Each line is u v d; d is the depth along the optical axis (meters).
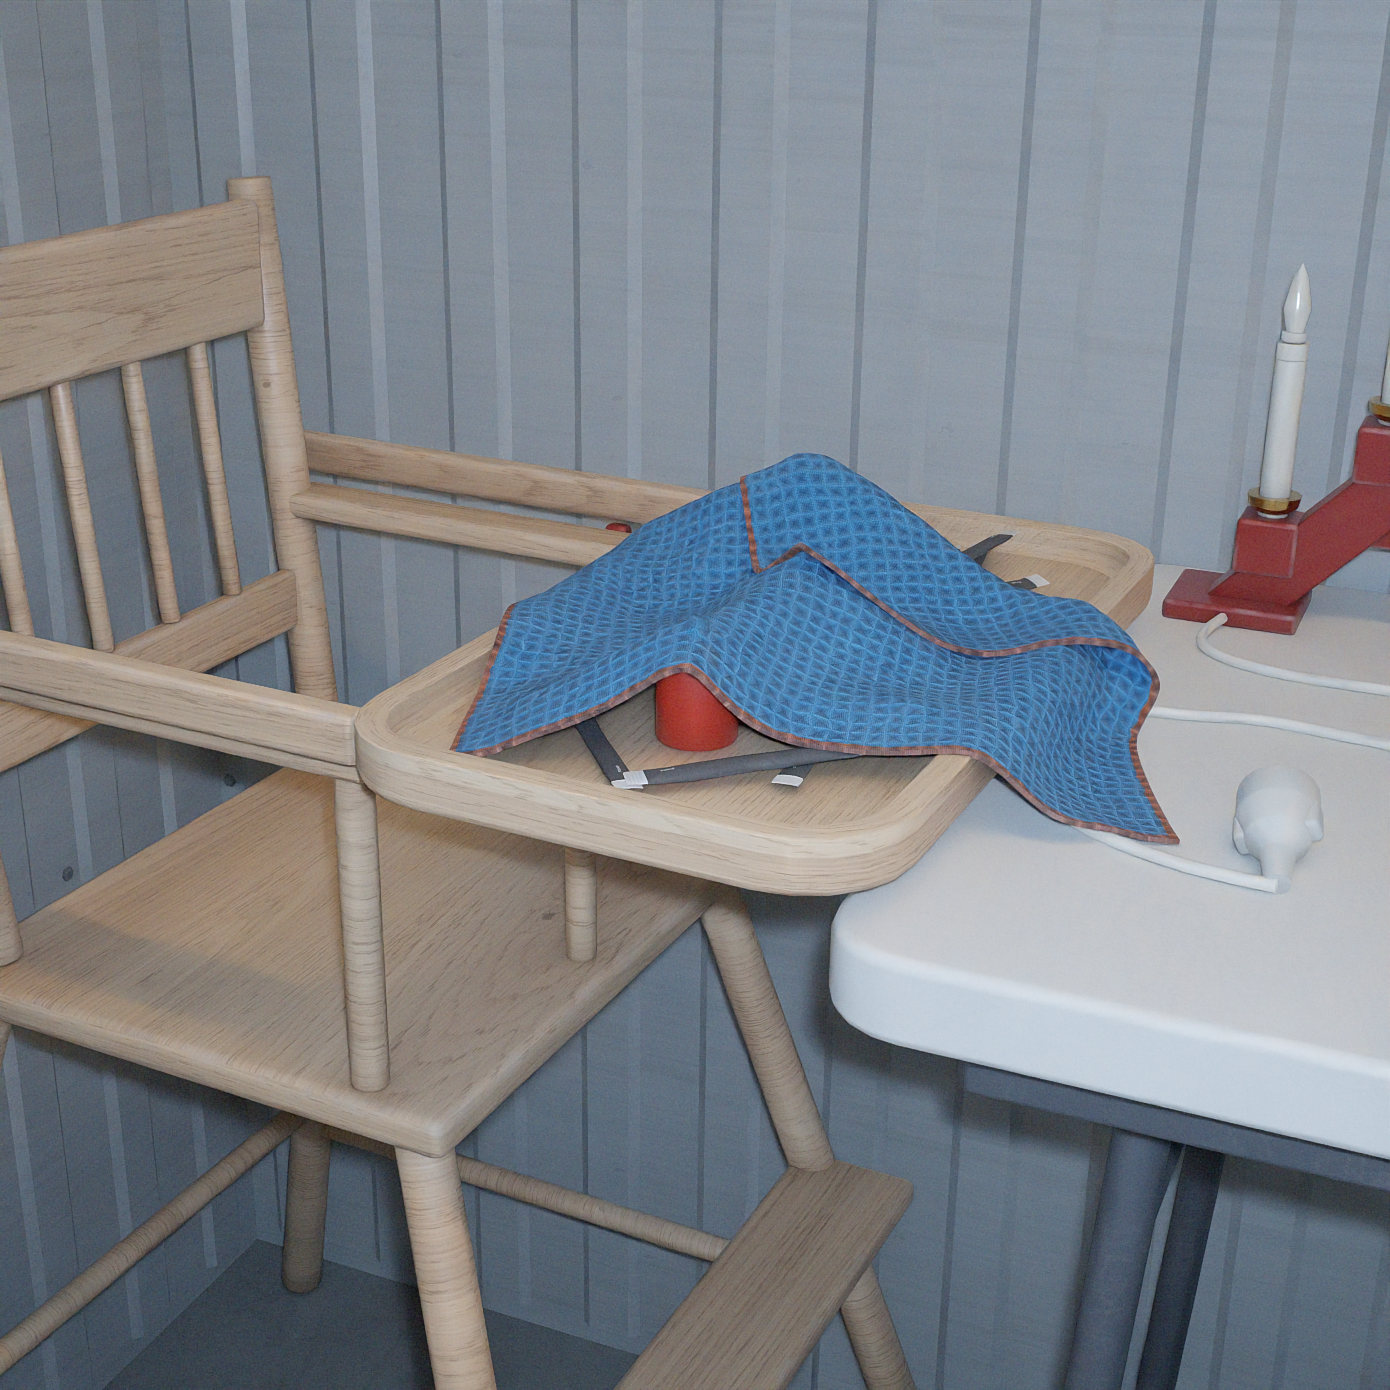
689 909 1.235
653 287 1.357
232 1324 1.721
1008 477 1.296
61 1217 1.549
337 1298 1.754
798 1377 1.628
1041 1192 1.476
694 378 1.367
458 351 1.426
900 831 0.820
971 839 0.902
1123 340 1.243
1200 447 1.241
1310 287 1.189
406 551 1.509
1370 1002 0.775
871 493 1.090
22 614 1.150
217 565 1.585
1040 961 0.801
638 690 0.890
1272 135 1.166
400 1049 1.074
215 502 1.292
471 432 1.445
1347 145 1.155
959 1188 1.497
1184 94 1.181
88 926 1.195
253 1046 1.076
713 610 0.953
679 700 0.914
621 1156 1.616
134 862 1.272
